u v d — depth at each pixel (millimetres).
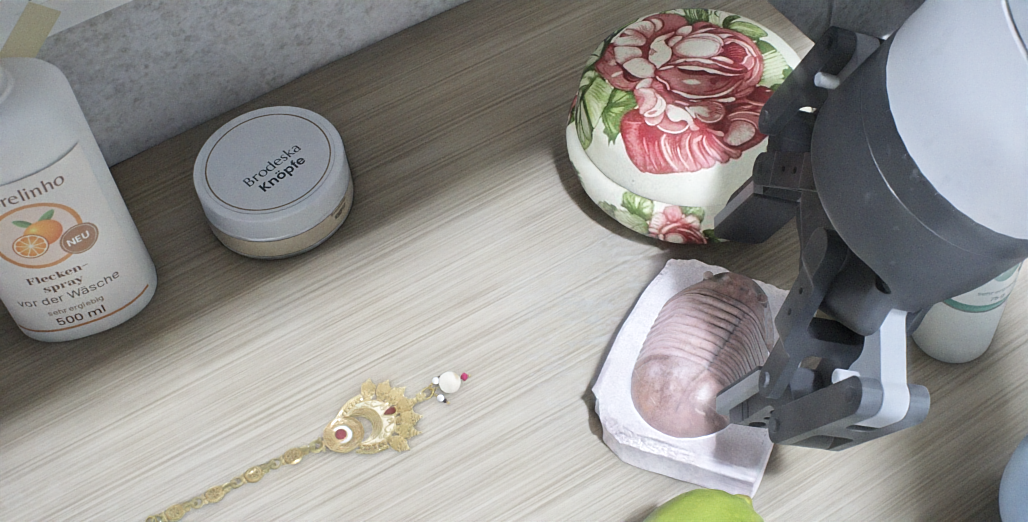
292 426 535
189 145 636
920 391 382
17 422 545
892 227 352
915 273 362
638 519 498
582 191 599
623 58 564
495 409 533
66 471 529
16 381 558
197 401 545
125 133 627
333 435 528
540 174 607
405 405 532
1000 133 306
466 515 505
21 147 475
